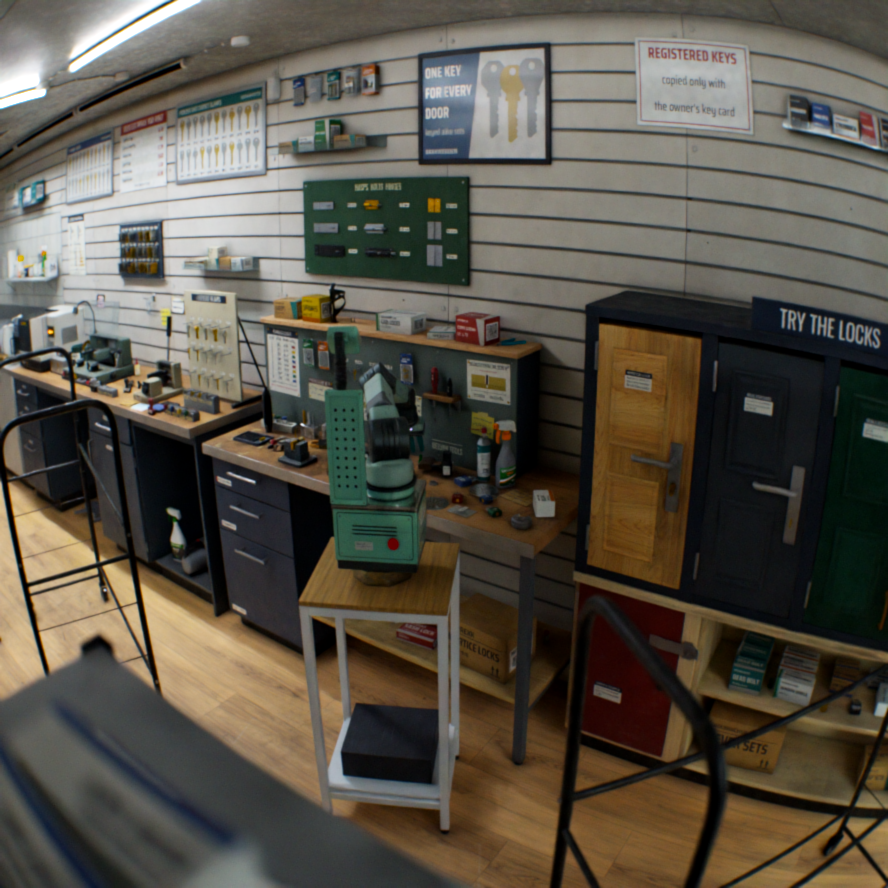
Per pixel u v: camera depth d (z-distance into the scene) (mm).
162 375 3835
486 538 2456
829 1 1396
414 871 556
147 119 3938
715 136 2255
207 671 3199
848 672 2261
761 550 2131
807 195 2119
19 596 3638
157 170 3969
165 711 733
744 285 2338
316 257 3378
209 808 608
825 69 1925
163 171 3936
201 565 3791
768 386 2007
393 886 540
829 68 1921
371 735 2472
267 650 3379
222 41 2658
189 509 4101
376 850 578
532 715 2962
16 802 266
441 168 2906
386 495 2165
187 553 3749
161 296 4198
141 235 4141
